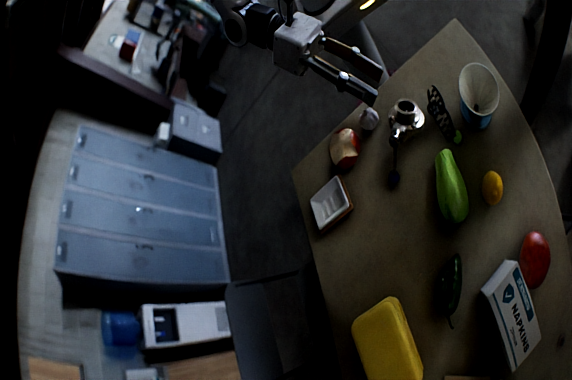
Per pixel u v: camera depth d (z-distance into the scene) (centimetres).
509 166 28.6
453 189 35.0
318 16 60.9
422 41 106.9
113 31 263.2
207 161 273.4
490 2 61.9
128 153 185.0
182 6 256.0
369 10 53.7
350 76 31.6
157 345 145.6
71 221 118.8
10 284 67.5
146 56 309.5
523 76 51.8
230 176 248.2
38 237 110.5
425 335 40.2
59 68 139.2
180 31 297.5
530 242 20.3
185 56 328.9
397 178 49.9
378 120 55.7
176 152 242.8
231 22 35.1
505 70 62.5
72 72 155.0
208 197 246.1
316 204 66.2
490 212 32.3
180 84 327.6
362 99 32.4
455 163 37.6
